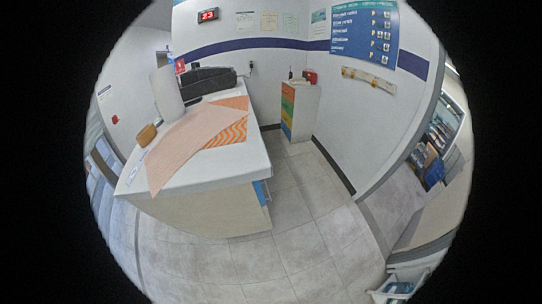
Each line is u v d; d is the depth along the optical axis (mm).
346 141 1001
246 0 404
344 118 953
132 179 114
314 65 1091
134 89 548
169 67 191
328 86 1019
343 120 974
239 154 190
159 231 558
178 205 197
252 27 722
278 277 517
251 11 549
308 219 891
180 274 316
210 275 437
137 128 810
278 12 622
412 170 1155
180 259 446
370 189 764
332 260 589
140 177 127
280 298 359
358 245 635
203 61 821
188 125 269
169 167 159
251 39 836
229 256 618
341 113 973
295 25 791
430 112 180
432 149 764
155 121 327
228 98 414
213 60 866
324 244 709
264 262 615
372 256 501
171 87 239
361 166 859
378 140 642
